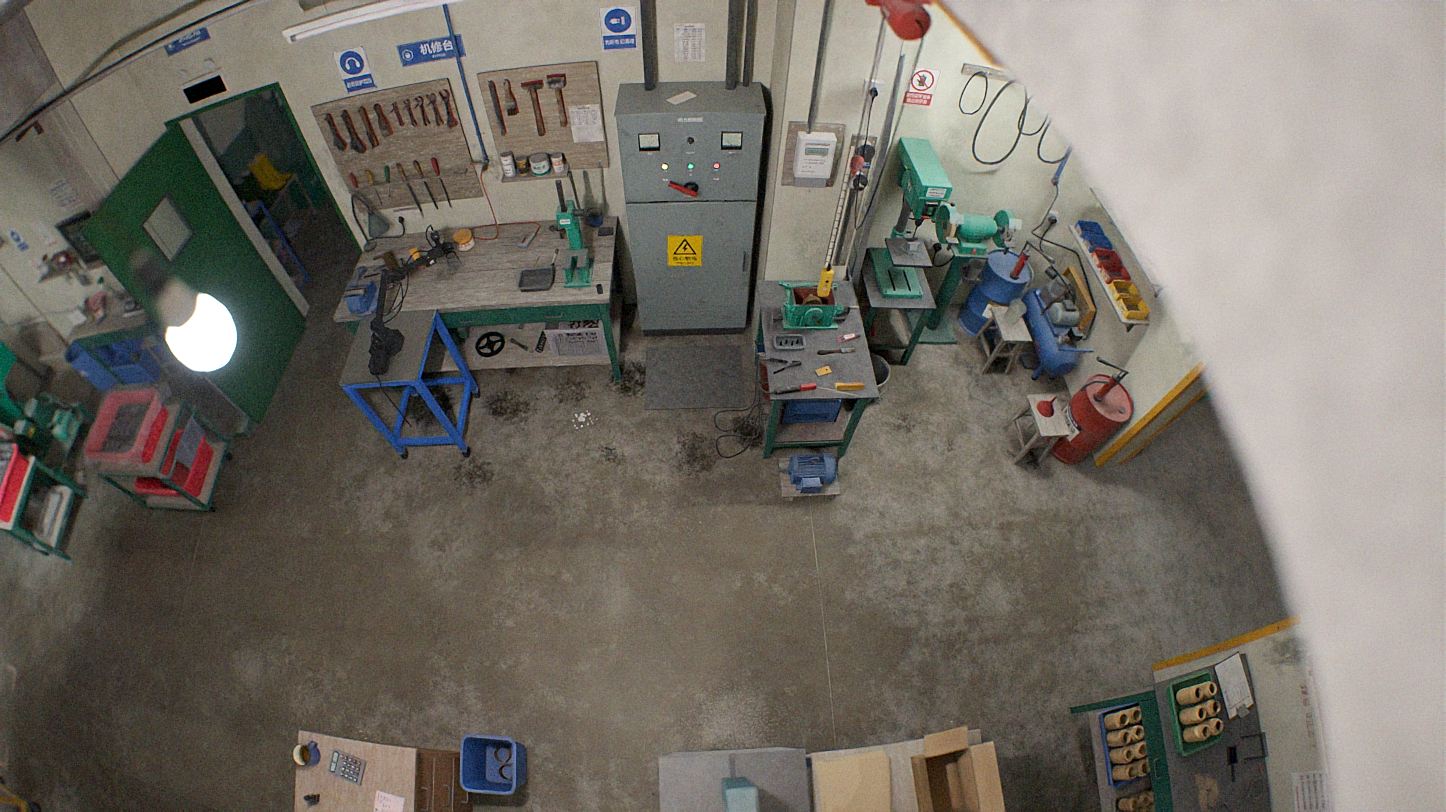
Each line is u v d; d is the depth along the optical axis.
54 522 2.647
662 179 2.807
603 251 3.213
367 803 1.767
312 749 1.801
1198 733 1.830
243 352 3.213
